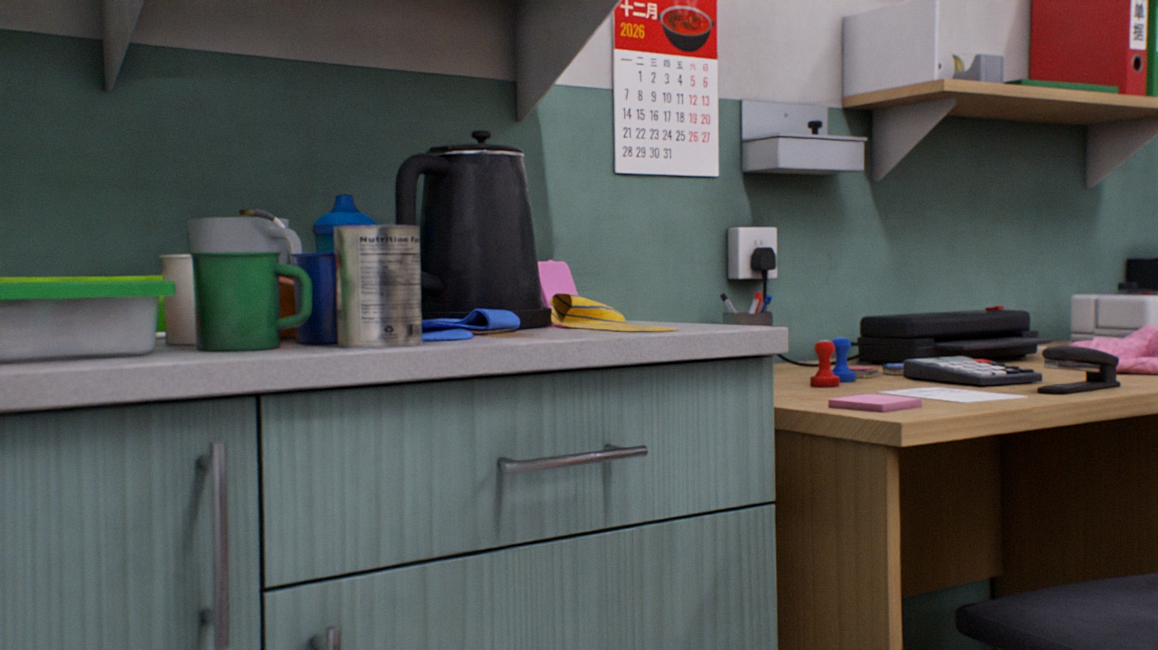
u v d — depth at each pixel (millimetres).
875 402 1397
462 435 1161
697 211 1998
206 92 1537
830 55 2160
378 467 1112
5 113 1413
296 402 1066
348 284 1123
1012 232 2464
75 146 1454
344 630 1098
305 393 1070
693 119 1980
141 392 973
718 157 2020
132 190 1490
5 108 1413
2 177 1412
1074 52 2387
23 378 926
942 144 2337
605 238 1893
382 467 1114
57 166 1444
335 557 1091
